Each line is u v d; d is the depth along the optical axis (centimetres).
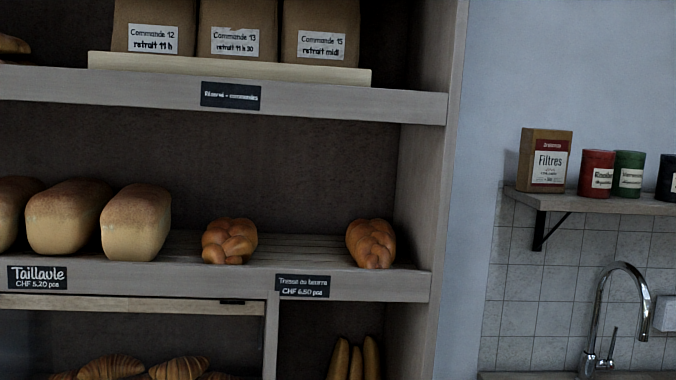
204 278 100.0
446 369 150.1
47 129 126.1
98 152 128.2
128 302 99.2
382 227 120.0
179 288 99.7
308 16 107.7
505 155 142.3
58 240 104.5
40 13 122.0
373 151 135.4
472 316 148.5
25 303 97.2
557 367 153.8
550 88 140.8
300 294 102.4
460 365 150.4
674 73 143.9
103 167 128.9
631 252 150.6
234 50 107.1
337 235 137.8
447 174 101.8
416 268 114.5
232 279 100.6
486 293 147.7
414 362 113.4
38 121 125.6
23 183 113.1
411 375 115.1
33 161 126.9
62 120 126.2
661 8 140.7
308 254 119.4
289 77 100.9
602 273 141.9
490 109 139.9
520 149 133.3
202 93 94.7
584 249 148.9
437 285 105.1
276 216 135.3
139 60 98.4
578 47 139.9
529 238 146.5
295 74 100.9
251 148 132.0
